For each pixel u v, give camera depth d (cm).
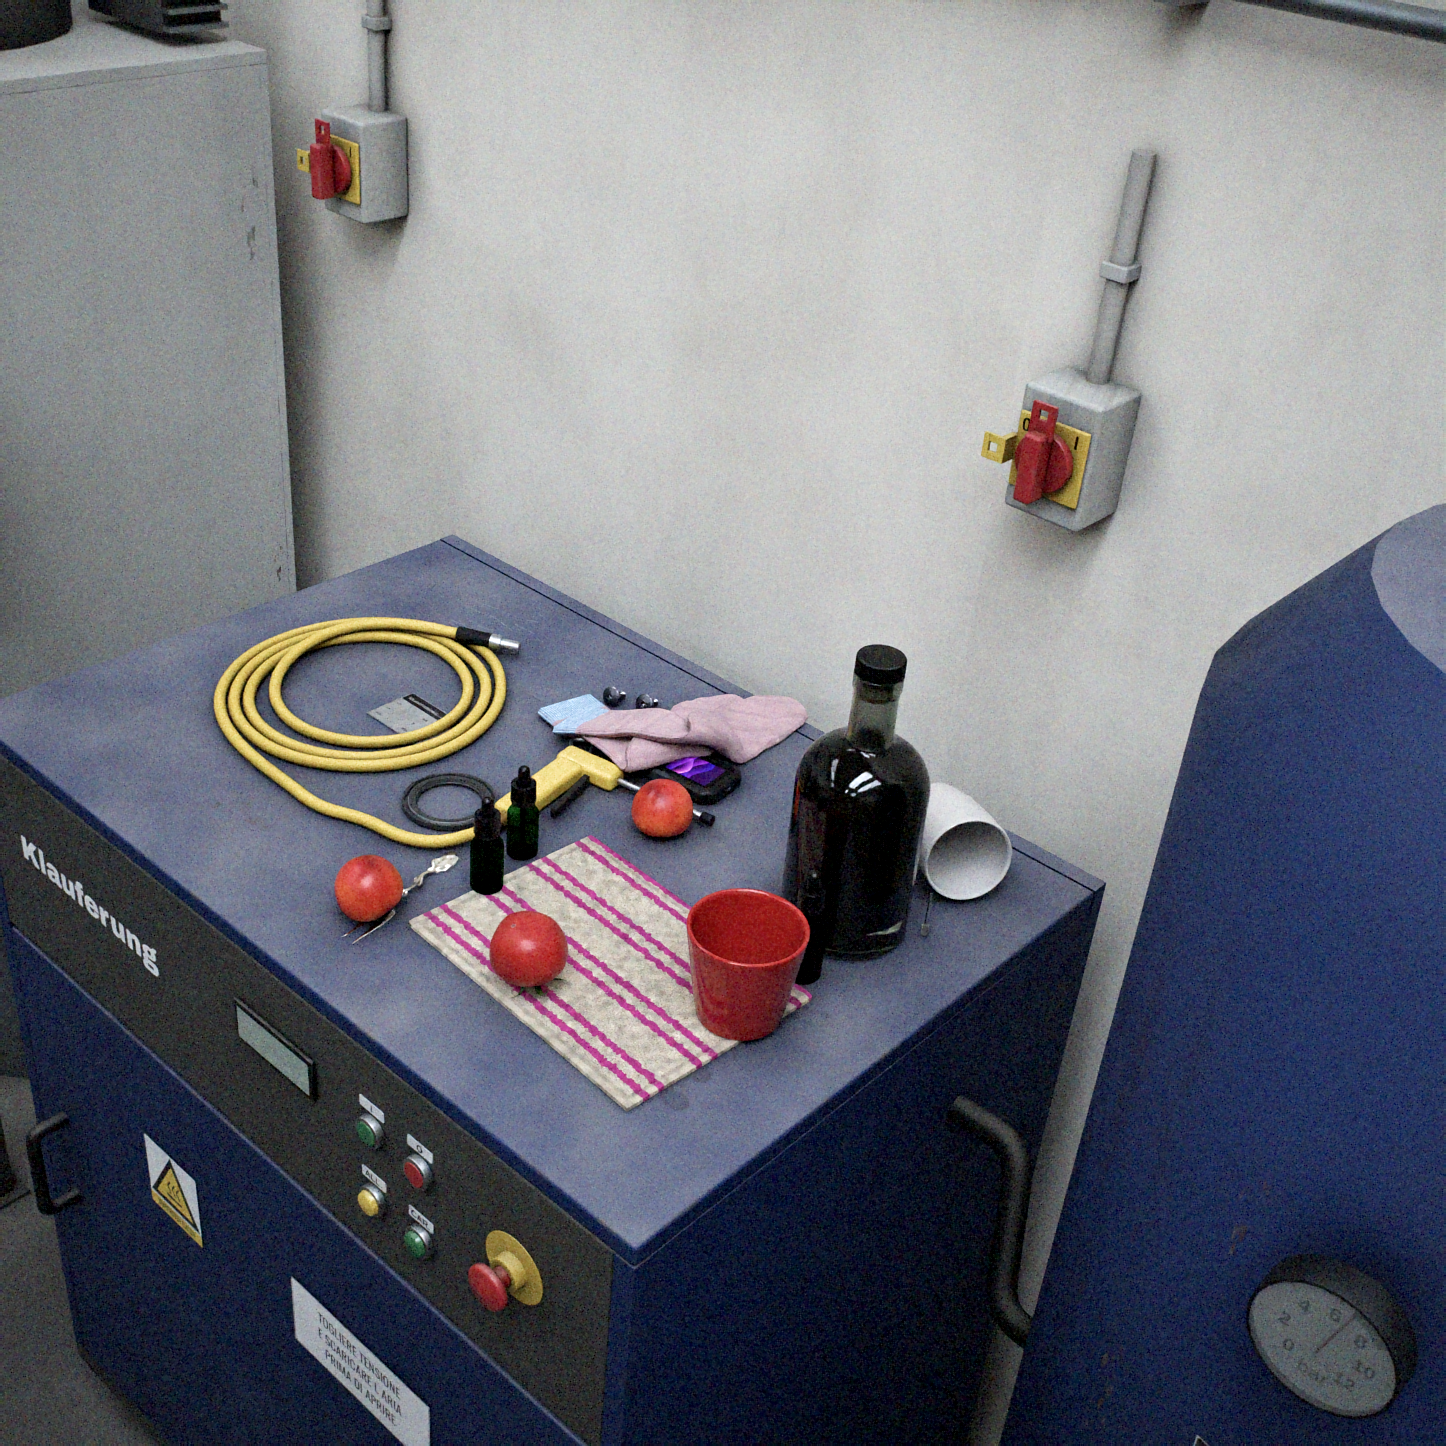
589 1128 129.1
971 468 169.0
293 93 220.2
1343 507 144.6
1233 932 92.2
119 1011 169.6
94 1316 209.8
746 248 178.5
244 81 205.6
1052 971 159.3
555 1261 128.1
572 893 151.9
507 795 161.1
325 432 242.1
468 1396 146.0
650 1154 127.4
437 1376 148.8
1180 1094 98.9
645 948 146.4
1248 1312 88.7
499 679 180.0
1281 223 139.6
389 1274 148.1
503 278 205.5
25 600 212.7
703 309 185.6
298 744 167.0
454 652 185.2
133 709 172.0
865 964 147.6
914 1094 146.4
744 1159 127.7
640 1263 121.4
